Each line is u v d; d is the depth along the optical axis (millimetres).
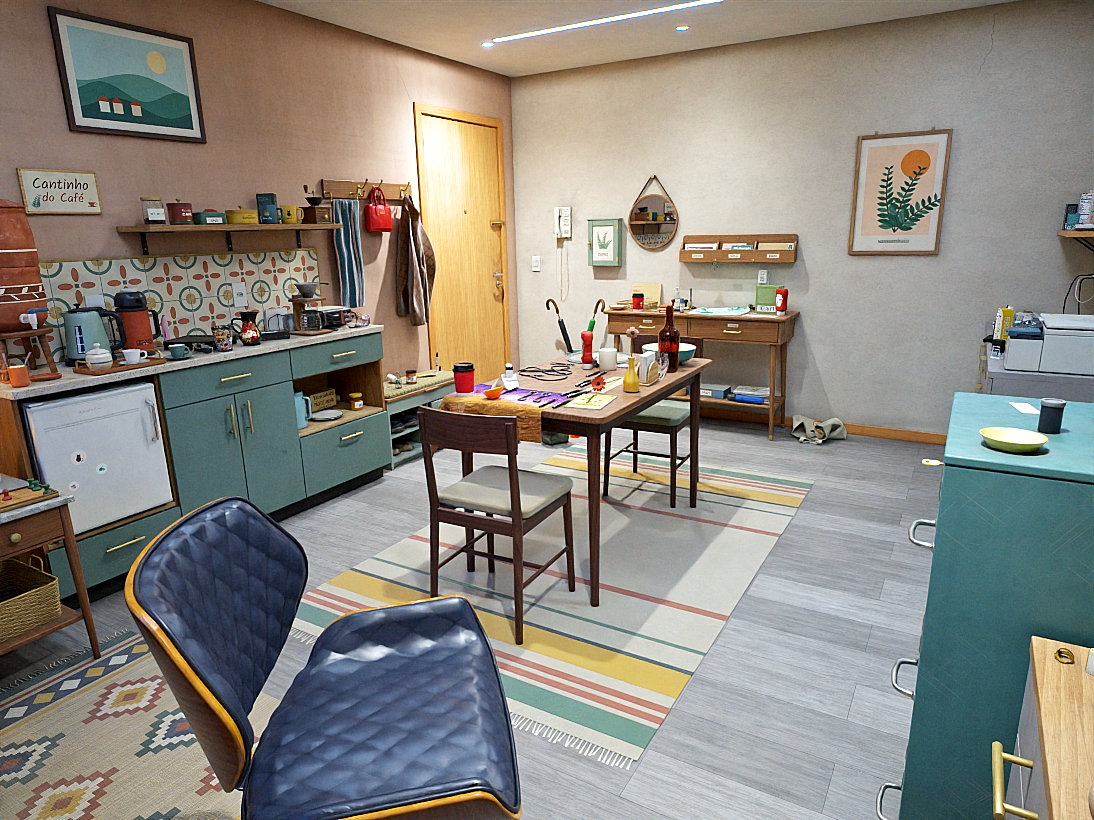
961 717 1133
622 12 3776
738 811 1701
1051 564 1019
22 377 2427
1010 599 1057
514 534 2324
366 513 3556
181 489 2944
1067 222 3656
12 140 2687
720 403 5119
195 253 3356
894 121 4167
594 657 2316
